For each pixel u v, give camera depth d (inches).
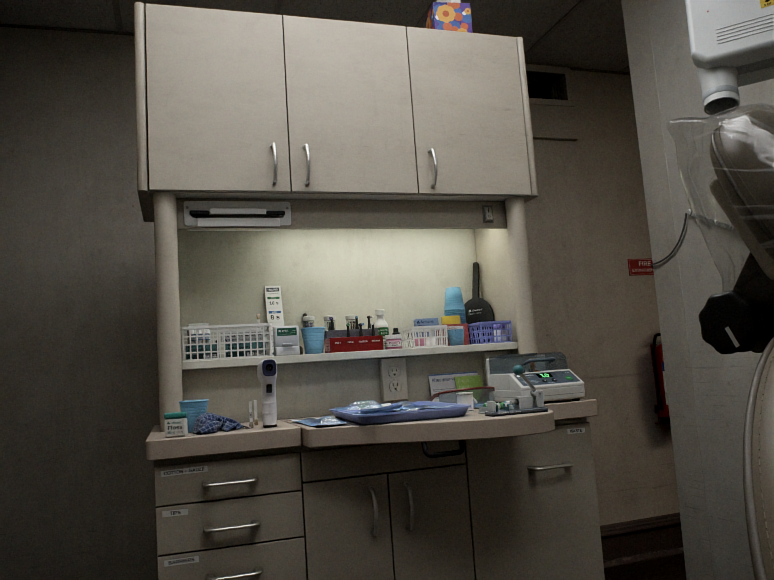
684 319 86.93
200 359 65.35
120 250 105.22
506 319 78.65
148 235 106.77
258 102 67.59
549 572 62.82
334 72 70.46
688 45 84.53
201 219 66.37
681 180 86.64
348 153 69.76
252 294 76.88
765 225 17.63
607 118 136.38
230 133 66.33
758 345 19.84
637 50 93.89
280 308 76.83
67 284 102.28
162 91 64.86
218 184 65.34
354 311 80.22
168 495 53.85
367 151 70.42
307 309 78.56
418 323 79.57
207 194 66.16
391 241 82.76
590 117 135.15
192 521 54.13
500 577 61.32
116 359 103.01
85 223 104.17
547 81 132.08
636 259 133.87
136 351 104.02
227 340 67.44
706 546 84.17
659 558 124.51
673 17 86.86
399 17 110.84
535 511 63.19
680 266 87.33
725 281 80.16
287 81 68.79
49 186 103.28
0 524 95.46
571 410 64.59
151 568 100.67
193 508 54.28
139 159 63.45
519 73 77.59
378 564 58.16
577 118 134.17
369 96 71.30
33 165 102.97
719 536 82.06
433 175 72.34
